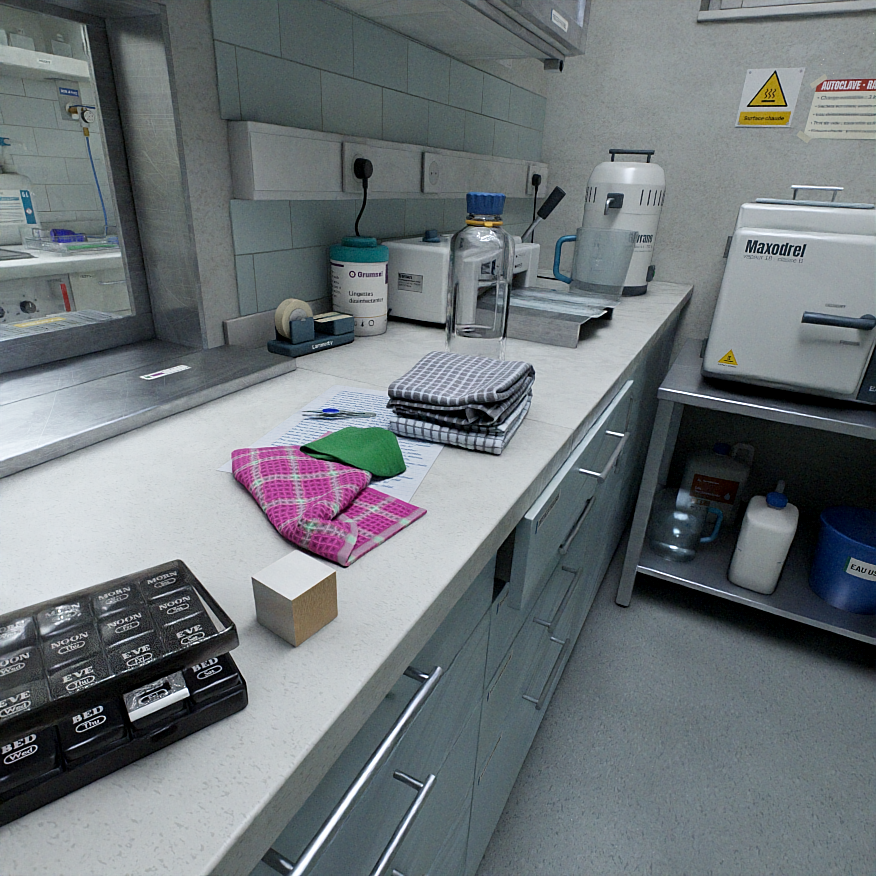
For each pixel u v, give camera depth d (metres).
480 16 0.979
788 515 1.599
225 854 0.270
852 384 1.328
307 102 1.009
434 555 0.487
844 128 1.657
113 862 0.262
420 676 0.458
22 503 0.532
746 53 1.701
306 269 1.105
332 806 0.423
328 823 0.349
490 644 0.726
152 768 0.304
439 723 0.611
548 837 1.158
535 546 0.666
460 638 0.608
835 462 1.968
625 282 1.675
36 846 0.267
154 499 0.549
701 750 1.354
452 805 0.742
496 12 0.991
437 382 0.706
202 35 0.813
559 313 1.172
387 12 1.053
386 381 0.896
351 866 0.482
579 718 1.420
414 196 1.310
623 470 1.592
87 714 0.303
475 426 0.679
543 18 1.075
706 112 1.794
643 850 1.144
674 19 1.751
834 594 1.592
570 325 1.114
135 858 0.264
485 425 0.676
